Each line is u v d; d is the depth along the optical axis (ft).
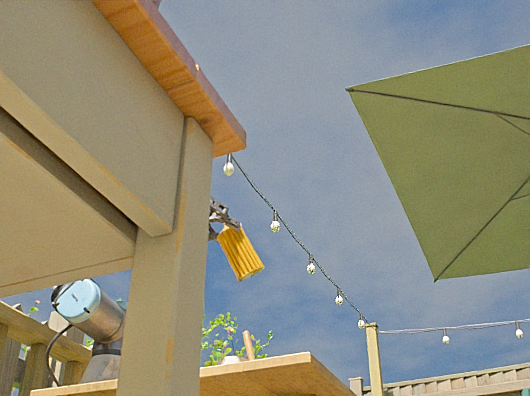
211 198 4.351
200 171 1.520
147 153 1.331
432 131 8.572
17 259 1.464
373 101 7.910
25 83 0.996
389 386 15.191
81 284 3.853
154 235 1.367
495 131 8.923
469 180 9.636
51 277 1.545
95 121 1.168
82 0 1.216
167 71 1.429
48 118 1.038
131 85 1.331
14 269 1.509
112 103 1.241
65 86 1.100
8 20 0.987
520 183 10.198
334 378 3.501
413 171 9.069
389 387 15.186
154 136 1.378
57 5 1.129
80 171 1.164
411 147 8.687
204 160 1.558
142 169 1.296
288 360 3.219
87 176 1.177
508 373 14.179
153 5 1.329
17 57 0.990
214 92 1.551
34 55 1.034
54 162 1.196
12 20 0.996
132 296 1.313
